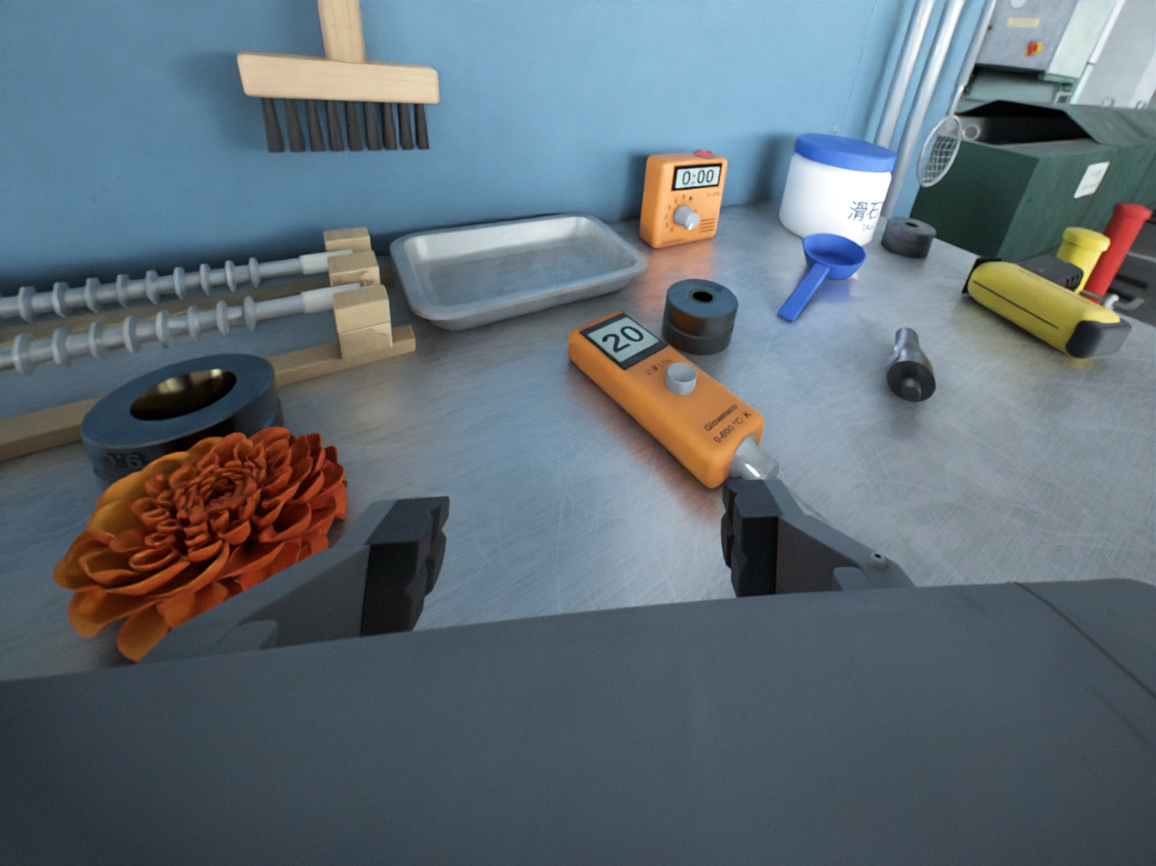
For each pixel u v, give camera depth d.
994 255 1.079
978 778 0.050
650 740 0.051
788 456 0.241
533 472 0.214
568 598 0.172
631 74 0.435
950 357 0.346
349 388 0.245
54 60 0.246
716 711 0.054
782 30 0.531
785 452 0.243
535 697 0.055
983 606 0.072
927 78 0.682
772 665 0.060
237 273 0.267
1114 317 0.361
